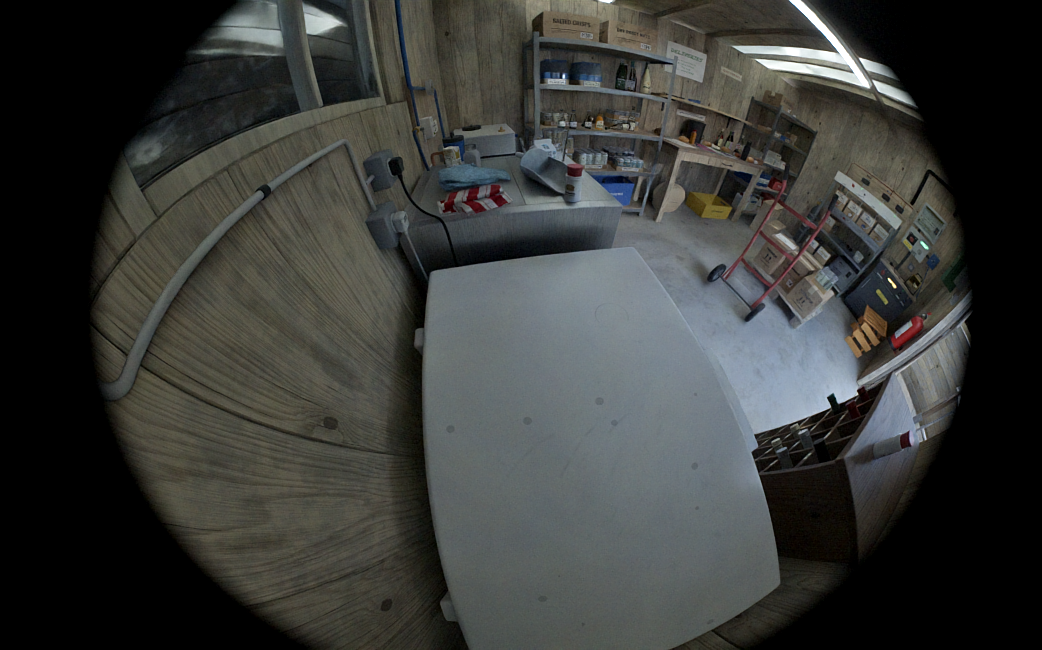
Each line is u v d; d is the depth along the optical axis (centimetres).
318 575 7.4
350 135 33.2
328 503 16.1
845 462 13.7
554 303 48.7
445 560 19.0
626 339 42.8
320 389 23.6
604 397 36.0
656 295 49.6
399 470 35.0
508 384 37.9
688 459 27.8
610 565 18.3
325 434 21.5
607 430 32.4
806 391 99.0
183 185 6.1
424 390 37.1
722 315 146.1
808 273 122.9
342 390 28.1
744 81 127.3
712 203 254.8
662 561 17.3
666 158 219.1
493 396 36.6
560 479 27.9
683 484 25.3
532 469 29.1
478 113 163.1
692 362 38.9
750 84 128.4
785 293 143.8
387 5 26.5
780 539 18.9
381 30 30.7
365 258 41.8
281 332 19.2
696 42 102.6
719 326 140.2
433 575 24.5
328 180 28.8
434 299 50.0
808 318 125.6
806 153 155.5
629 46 98.5
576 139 196.3
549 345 42.5
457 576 17.3
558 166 63.8
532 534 22.5
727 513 20.3
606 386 37.2
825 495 14.7
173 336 6.0
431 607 16.6
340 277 32.9
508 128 151.8
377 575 14.2
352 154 33.0
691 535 19.3
